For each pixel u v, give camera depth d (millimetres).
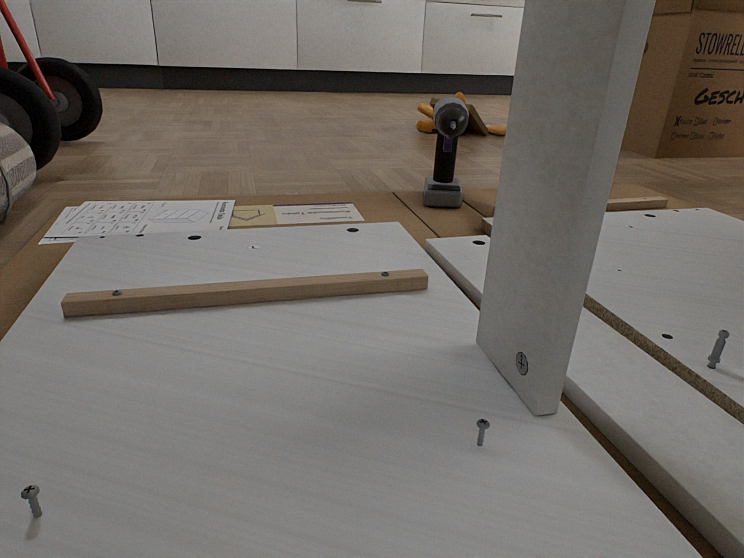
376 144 1275
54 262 546
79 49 2122
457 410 326
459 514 254
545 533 246
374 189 887
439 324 425
